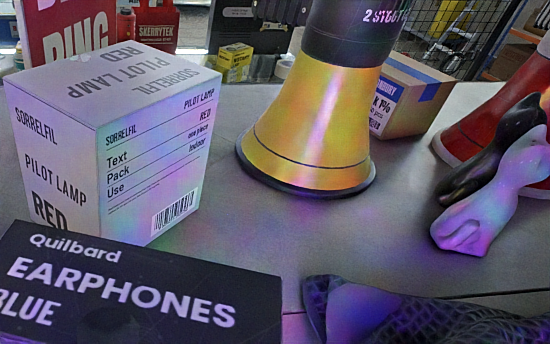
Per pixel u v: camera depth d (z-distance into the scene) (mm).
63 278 121
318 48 361
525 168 296
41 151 289
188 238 359
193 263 128
